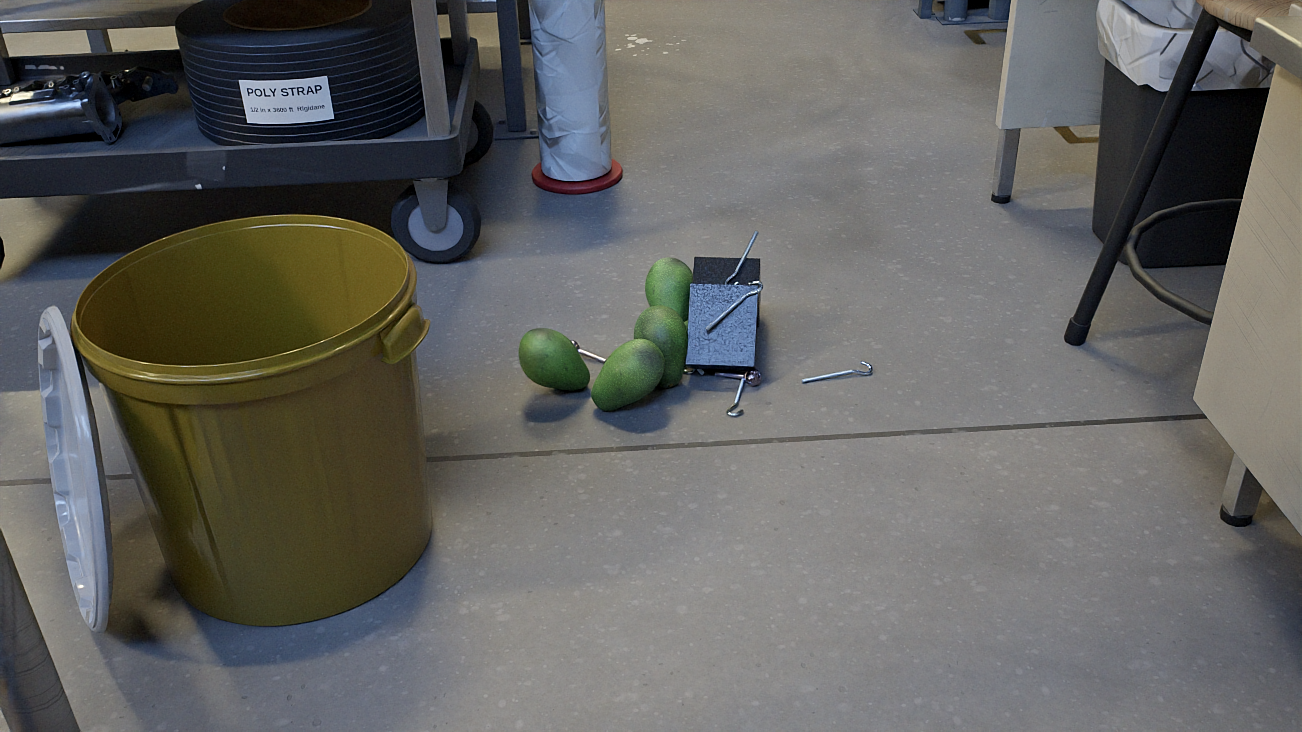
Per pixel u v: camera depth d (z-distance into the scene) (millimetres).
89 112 1695
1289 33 943
